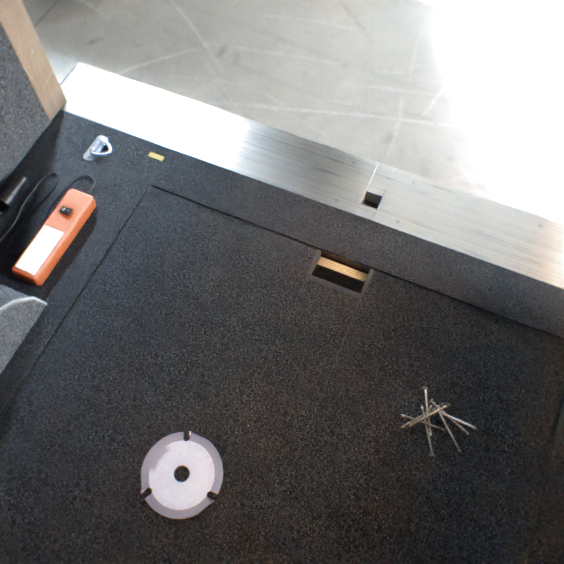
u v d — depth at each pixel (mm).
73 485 864
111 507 850
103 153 1138
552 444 885
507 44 2206
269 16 2292
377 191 1101
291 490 858
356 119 2044
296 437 893
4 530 837
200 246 1050
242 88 2118
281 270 1026
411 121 2037
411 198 1093
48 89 1146
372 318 982
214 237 1059
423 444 886
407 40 2222
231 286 1013
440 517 838
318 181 1113
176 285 1015
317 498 852
